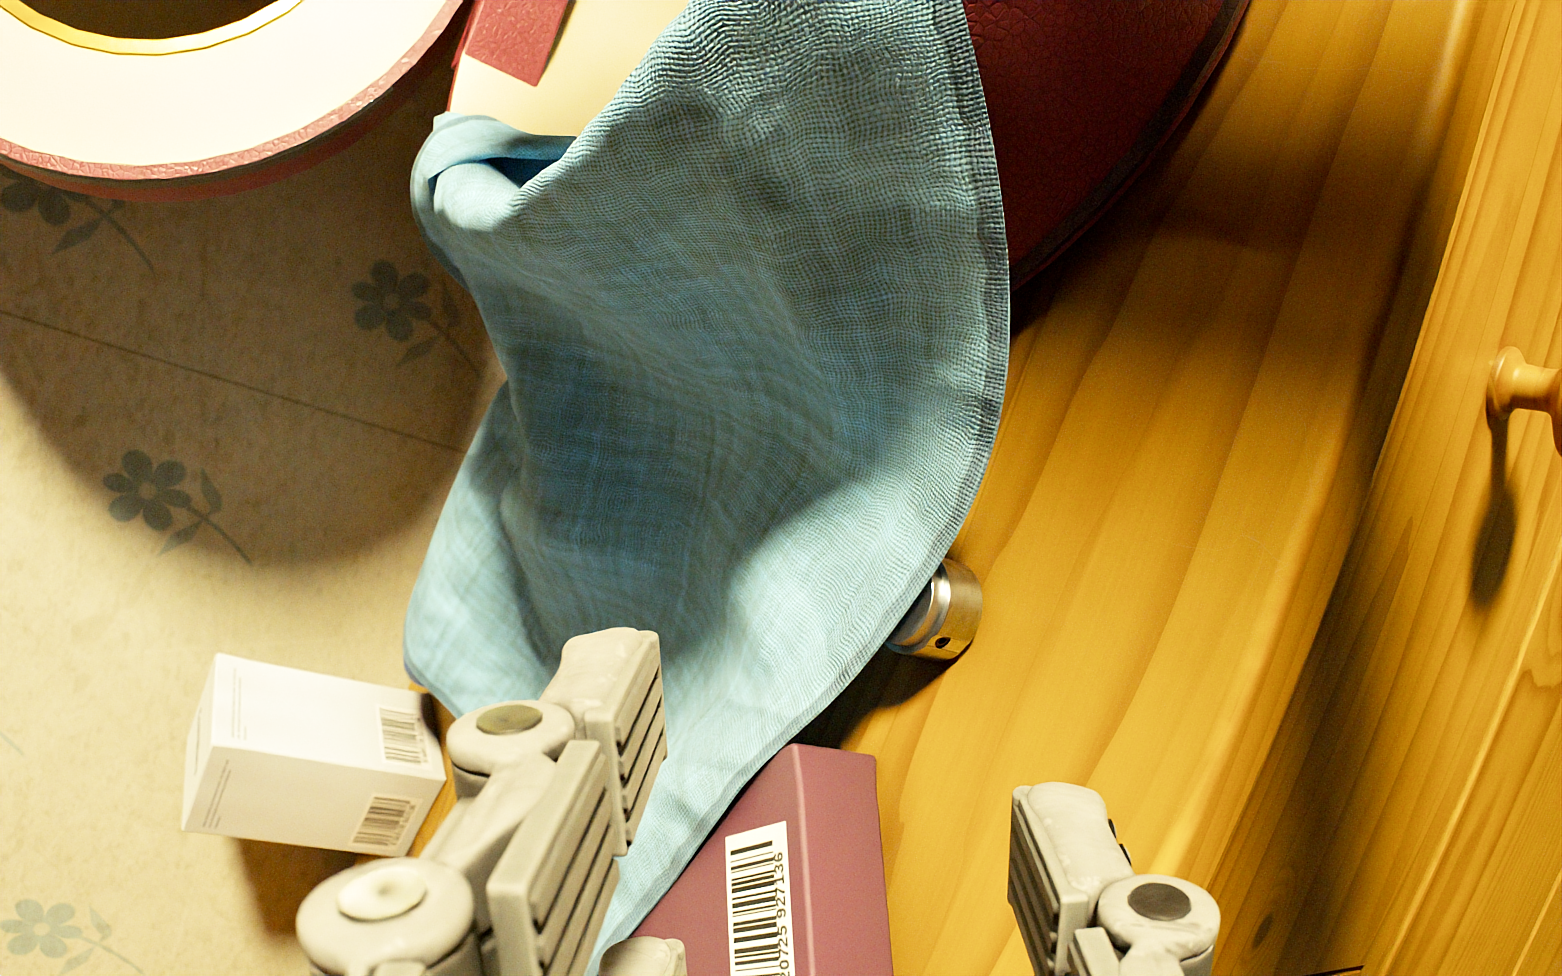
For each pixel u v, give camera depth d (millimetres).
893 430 244
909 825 238
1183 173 220
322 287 508
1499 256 225
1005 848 214
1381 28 185
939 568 235
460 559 428
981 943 211
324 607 548
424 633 442
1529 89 217
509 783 104
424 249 529
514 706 120
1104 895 119
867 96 183
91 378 463
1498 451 249
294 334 507
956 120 183
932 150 188
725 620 305
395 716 496
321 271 506
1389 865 280
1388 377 181
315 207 497
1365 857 267
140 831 522
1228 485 193
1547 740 340
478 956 84
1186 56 205
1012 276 239
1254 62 210
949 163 189
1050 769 210
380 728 483
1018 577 232
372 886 83
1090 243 239
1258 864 230
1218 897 224
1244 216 204
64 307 449
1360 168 183
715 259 226
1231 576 188
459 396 558
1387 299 175
